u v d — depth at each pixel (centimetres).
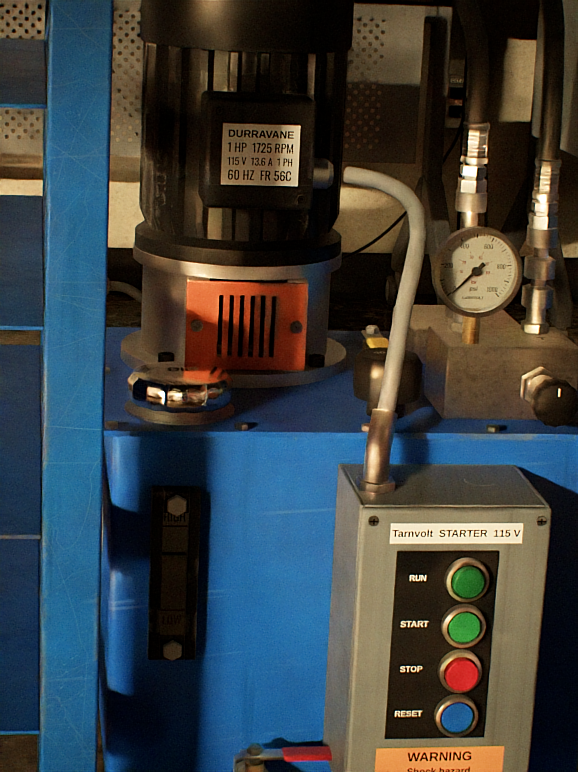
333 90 138.0
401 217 388.9
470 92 131.2
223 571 130.5
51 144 108.6
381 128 348.6
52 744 118.7
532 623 123.7
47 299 111.1
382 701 123.7
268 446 128.5
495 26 398.3
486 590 122.5
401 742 124.7
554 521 132.9
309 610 132.1
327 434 128.0
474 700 124.5
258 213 136.6
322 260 140.5
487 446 130.7
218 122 130.1
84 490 114.5
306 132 131.1
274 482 129.2
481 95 131.0
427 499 122.5
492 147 405.2
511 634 123.7
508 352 131.9
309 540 130.7
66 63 107.5
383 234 390.5
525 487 126.1
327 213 140.4
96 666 117.7
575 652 135.9
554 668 136.0
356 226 405.8
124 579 129.7
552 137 132.6
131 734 132.8
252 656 132.5
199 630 131.4
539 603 123.4
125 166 395.6
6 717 124.2
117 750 133.0
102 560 142.7
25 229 148.2
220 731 133.7
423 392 139.9
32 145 340.7
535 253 135.2
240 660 132.5
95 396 113.0
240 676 132.8
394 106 347.9
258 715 133.8
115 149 343.0
